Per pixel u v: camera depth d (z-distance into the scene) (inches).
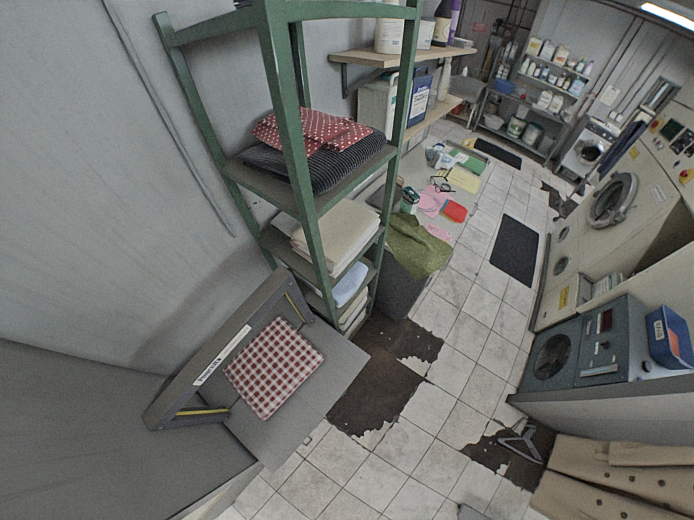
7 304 7.76
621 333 29.44
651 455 16.15
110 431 11.62
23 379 7.71
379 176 54.72
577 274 53.40
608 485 19.37
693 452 11.42
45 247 9.38
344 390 31.64
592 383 30.41
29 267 8.69
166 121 13.13
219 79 14.87
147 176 14.57
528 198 102.70
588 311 43.92
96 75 7.72
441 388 58.15
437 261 40.61
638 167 38.21
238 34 13.31
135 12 7.22
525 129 128.77
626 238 37.29
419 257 40.76
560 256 69.46
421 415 54.29
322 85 24.59
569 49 75.60
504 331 66.28
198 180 18.77
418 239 41.00
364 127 17.83
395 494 42.74
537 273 78.02
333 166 16.24
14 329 8.43
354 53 21.89
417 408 55.41
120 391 16.23
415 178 54.23
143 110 11.50
